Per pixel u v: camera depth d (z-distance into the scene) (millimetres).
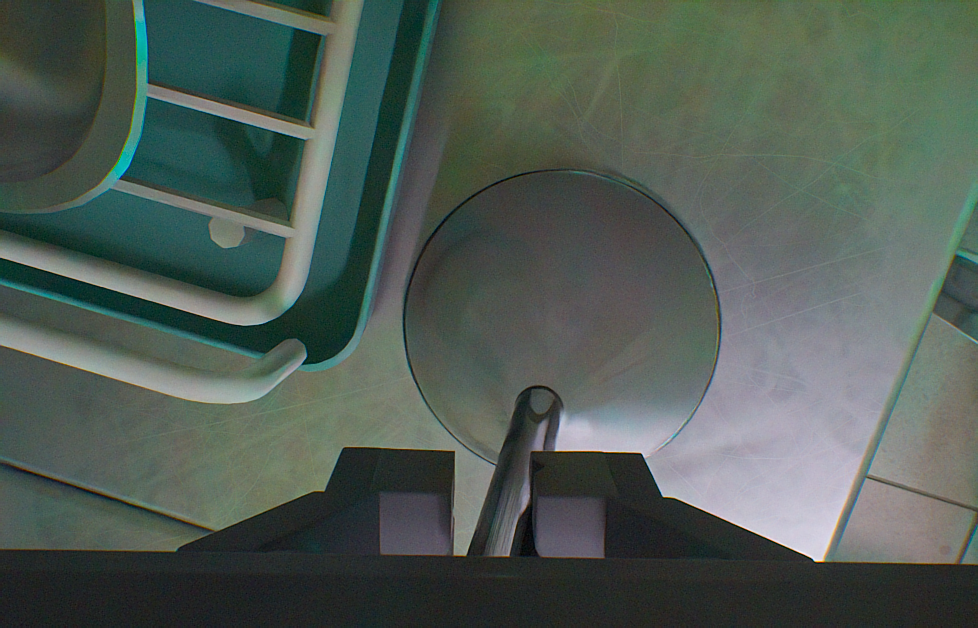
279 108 212
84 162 151
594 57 203
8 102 179
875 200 202
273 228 186
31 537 249
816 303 209
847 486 218
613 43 202
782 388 214
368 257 216
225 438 235
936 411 1069
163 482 240
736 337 213
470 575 67
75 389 237
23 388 239
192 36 211
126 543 246
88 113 177
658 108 204
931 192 201
